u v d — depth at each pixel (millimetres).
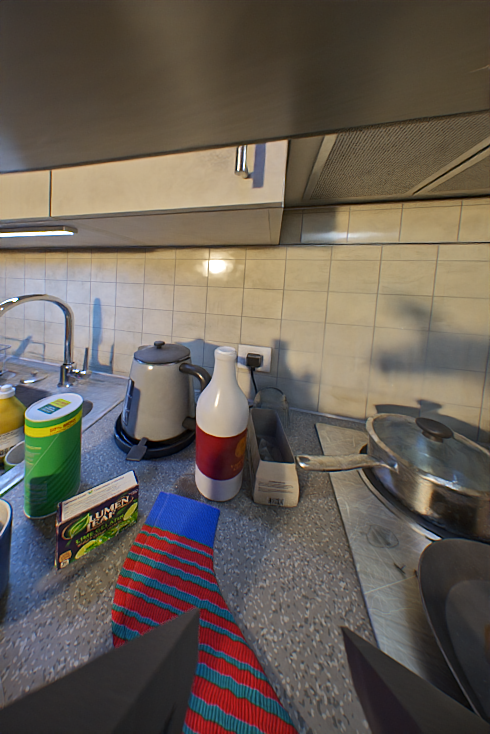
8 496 308
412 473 295
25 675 172
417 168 332
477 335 438
